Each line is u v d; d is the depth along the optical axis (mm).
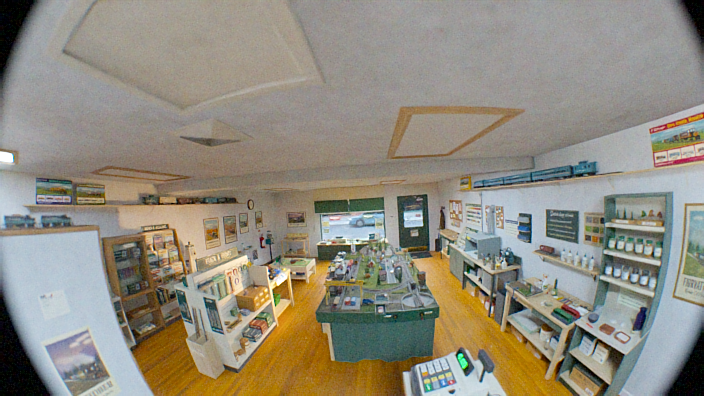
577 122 969
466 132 1365
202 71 486
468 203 4963
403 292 2636
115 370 314
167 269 2700
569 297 1466
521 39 405
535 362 1405
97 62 234
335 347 2187
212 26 332
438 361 1011
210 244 4326
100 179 1652
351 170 2639
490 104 883
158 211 2908
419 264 6151
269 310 2996
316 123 1108
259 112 878
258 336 2437
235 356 1864
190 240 3686
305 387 1688
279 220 8113
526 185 2669
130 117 592
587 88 546
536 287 1936
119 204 2044
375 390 1651
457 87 744
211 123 872
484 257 3143
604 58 331
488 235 3677
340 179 2647
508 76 614
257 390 1521
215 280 2159
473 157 2454
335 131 1273
